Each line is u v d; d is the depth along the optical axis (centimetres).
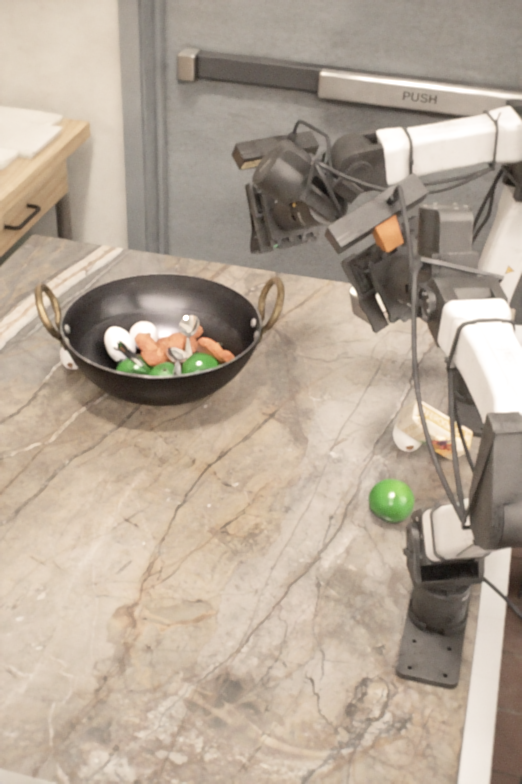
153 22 239.4
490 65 229.3
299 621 123.2
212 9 238.1
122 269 192.2
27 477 142.8
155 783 104.8
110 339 162.3
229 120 251.8
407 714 112.8
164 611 123.7
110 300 167.4
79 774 105.3
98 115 248.2
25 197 227.5
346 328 178.0
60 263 193.2
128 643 119.5
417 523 118.1
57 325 156.7
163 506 139.0
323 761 107.6
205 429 153.2
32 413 154.9
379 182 136.4
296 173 136.1
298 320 179.6
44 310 149.4
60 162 232.3
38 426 152.3
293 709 112.8
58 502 138.9
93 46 239.0
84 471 144.3
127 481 142.9
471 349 99.8
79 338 161.2
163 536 134.2
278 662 118.0
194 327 166.2
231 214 265.6
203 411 156.9
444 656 118.3
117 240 266.0
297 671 117.1
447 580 118.0
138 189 254.8
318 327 177.9
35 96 249.7
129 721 110.8
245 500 140.6
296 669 117.3
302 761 107.5
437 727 111.6
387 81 230.4
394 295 121.7
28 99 250.6
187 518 137.2
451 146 135.5
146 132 247.7
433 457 100.5
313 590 127.4
